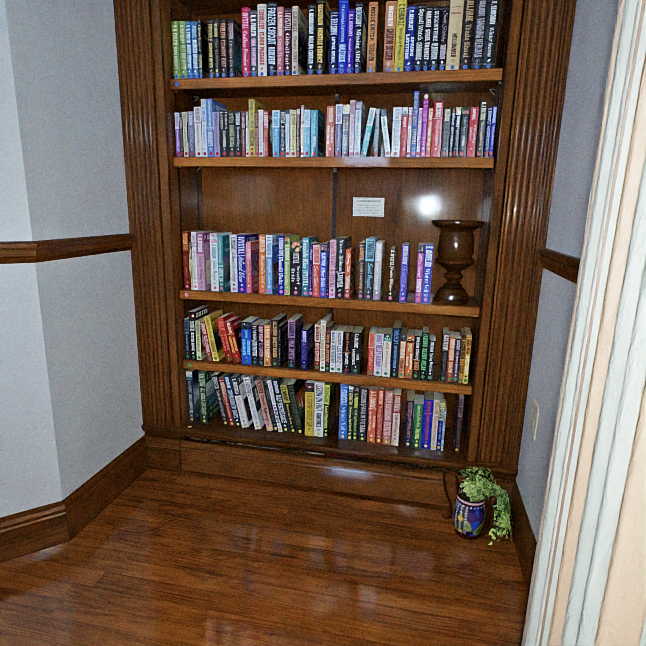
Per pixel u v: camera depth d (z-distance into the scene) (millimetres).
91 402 1750
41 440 1561
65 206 1559
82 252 1638
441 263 1785
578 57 1386
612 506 565
